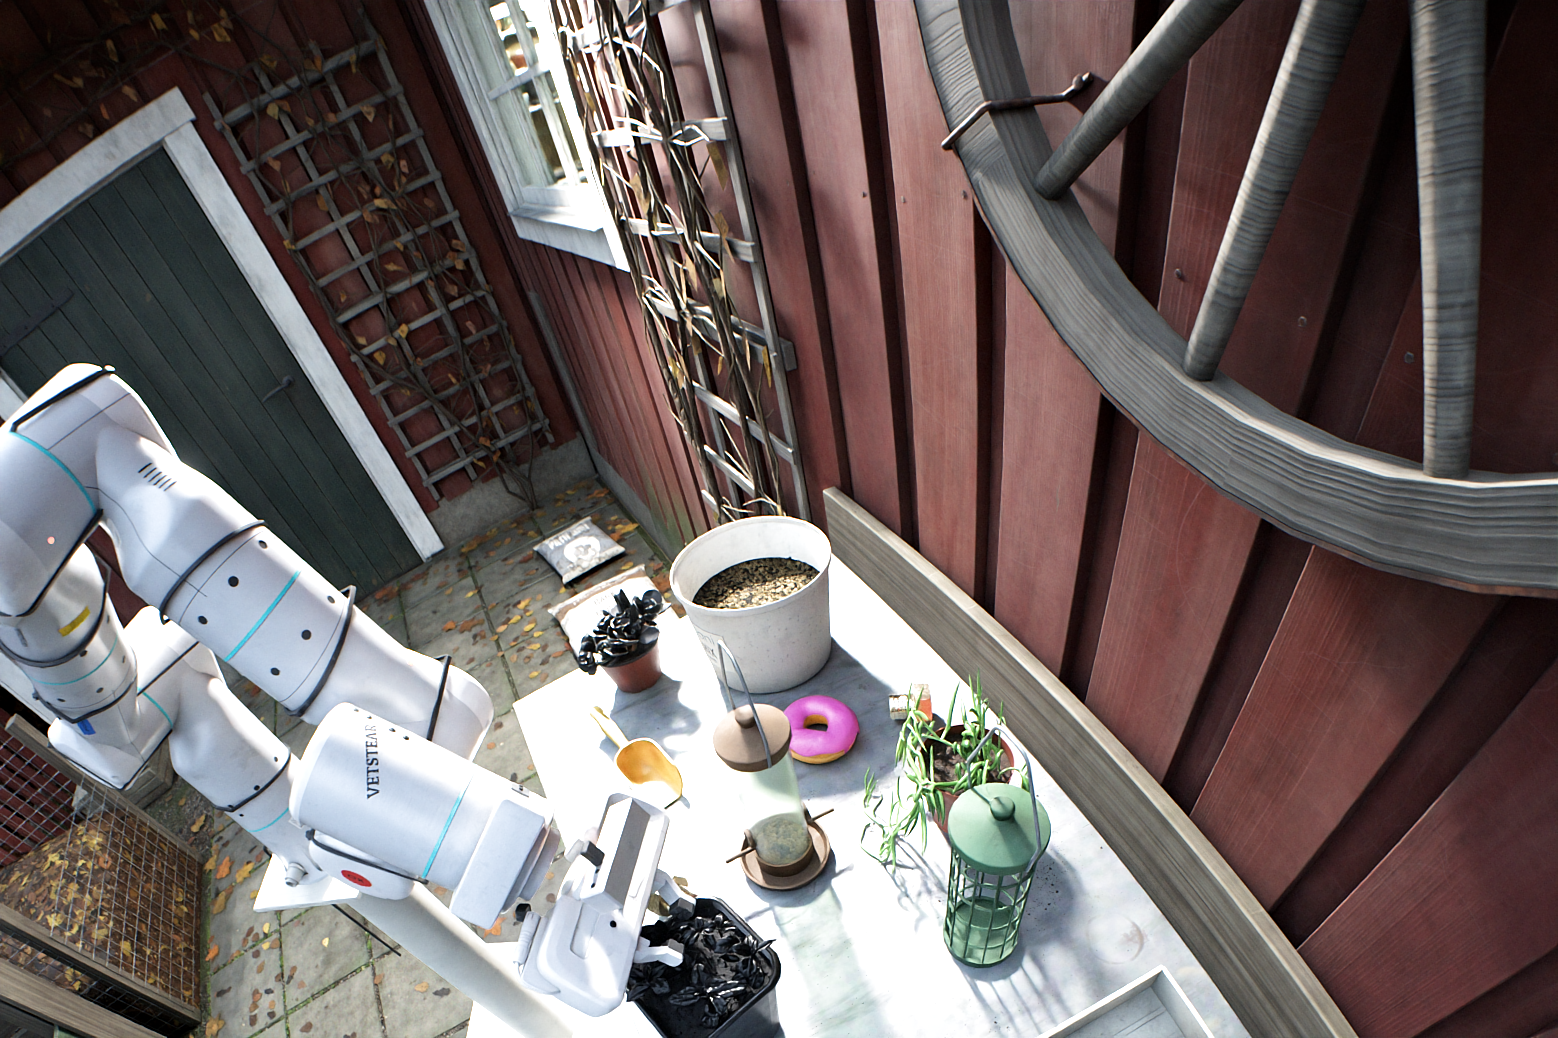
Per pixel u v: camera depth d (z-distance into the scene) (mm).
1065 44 246
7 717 2445
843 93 414
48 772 2647
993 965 732
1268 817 522
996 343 519
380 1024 1938
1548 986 321
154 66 1039
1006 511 643
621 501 2811
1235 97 201
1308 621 386
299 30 1133
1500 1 100
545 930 554
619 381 1721
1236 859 588
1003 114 282
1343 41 131
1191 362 305
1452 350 177
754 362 944
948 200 423
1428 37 106
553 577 2640
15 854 2843
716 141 615
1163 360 318
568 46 649
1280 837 518
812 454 972
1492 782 304
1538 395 178
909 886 795
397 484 2606
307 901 961
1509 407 192
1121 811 700
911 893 791
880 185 483
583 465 2910
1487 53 115
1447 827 350
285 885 989
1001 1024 710
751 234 664
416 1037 1887
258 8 1034
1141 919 716
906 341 629
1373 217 199
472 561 2872
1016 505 622
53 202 1182
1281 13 155
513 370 2427
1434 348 182
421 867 514
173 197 1362
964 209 417
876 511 899
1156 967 692
